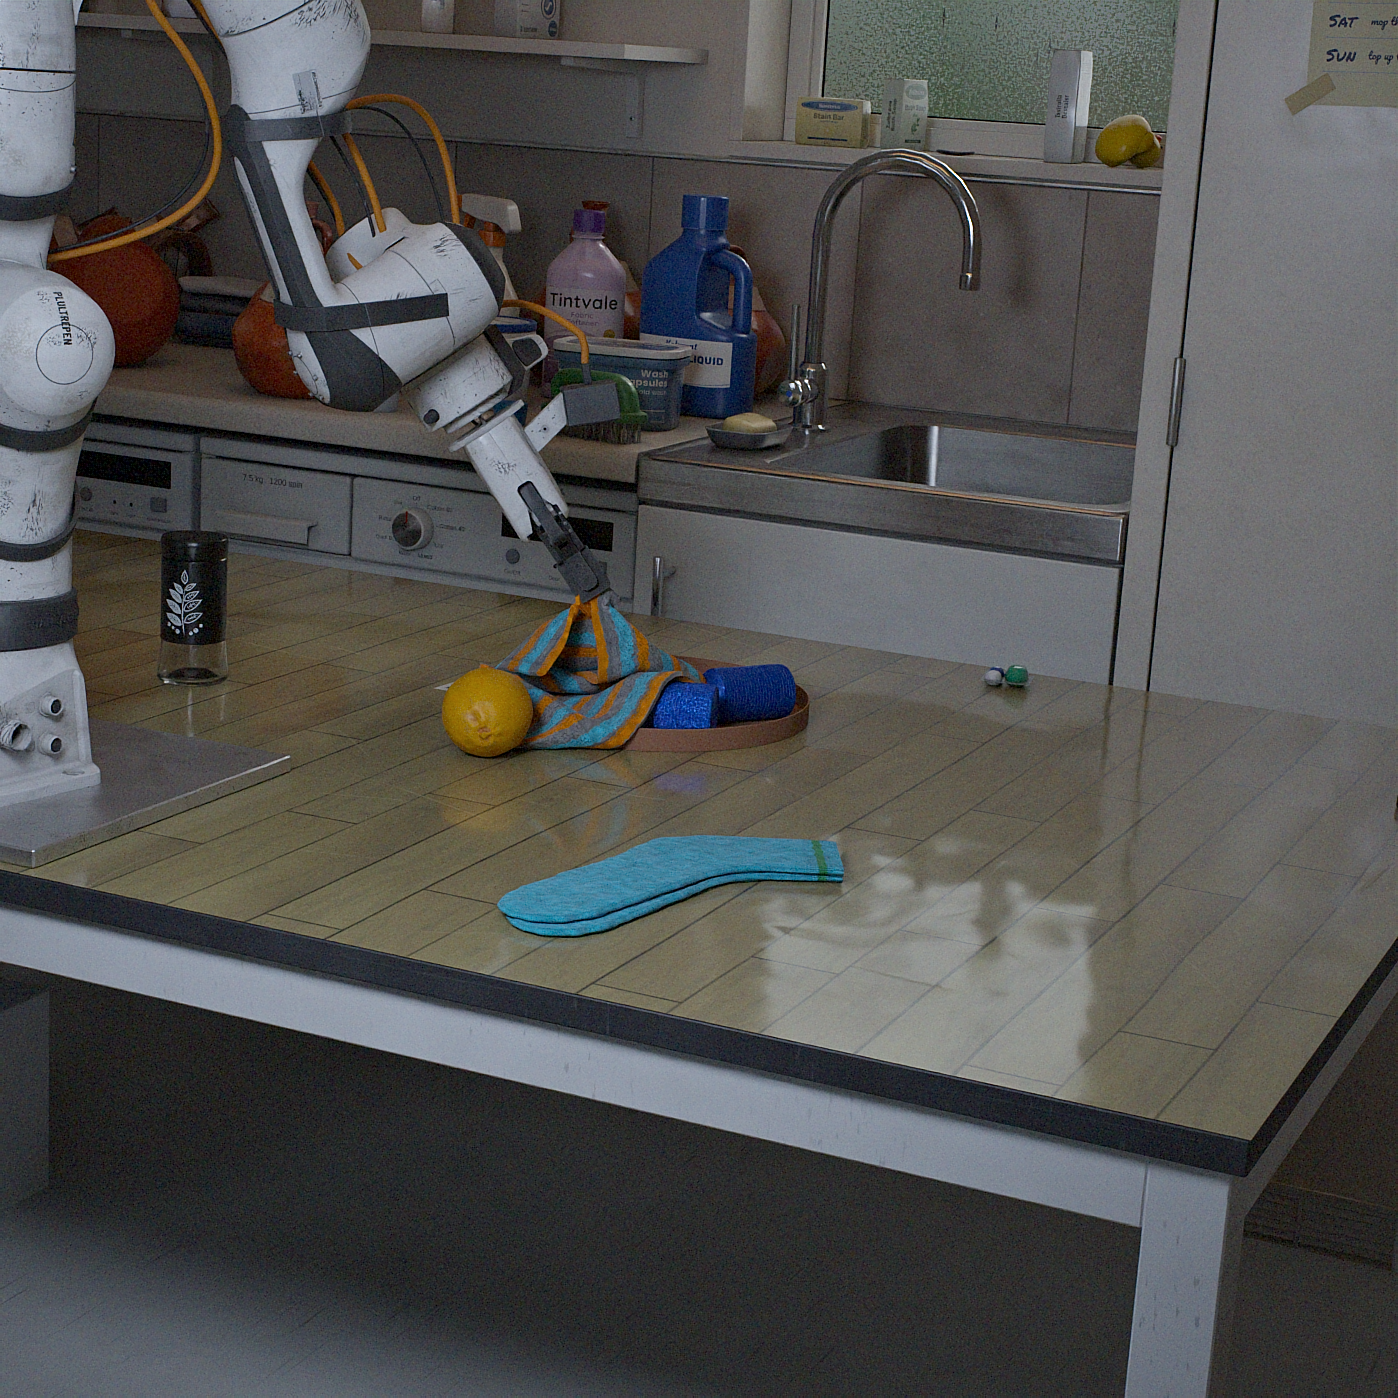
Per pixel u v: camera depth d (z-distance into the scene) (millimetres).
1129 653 2798
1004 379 3467
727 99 3565
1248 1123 1556
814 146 3515
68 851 1920
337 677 2506
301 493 3229
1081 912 1931
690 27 3568
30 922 1894
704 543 2983
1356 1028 1876
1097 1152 1583
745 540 2961
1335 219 2632
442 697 2453
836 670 2658
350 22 2052
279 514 3248
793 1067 1647
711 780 2225
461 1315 2389
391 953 1758
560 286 3373
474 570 3148
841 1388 2298
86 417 1985
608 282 3368
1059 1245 2605
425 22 3479
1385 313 2628
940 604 2879
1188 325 2712
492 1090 2907
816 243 3217
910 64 3609
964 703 2551
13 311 1903
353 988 1787
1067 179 3381
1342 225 2630
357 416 3151
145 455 3314
